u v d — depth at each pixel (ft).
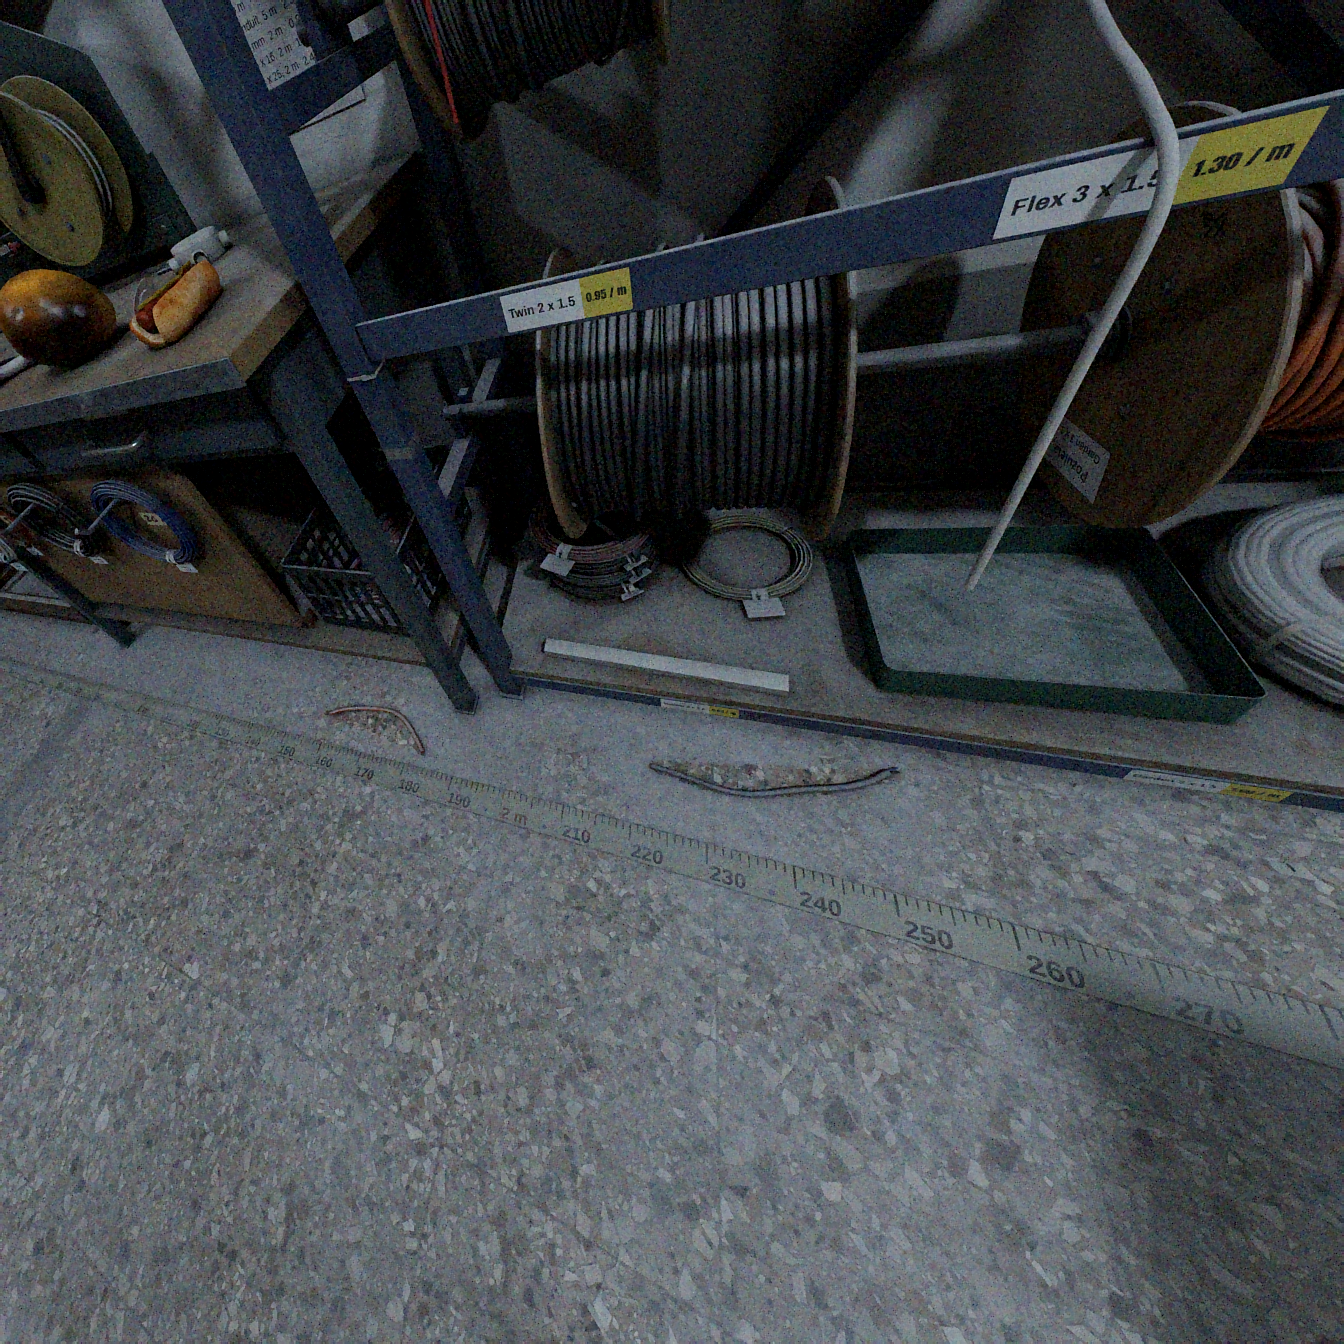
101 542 3.653
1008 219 1.086
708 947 2.335
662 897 2.508
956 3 1.837
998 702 2.264
